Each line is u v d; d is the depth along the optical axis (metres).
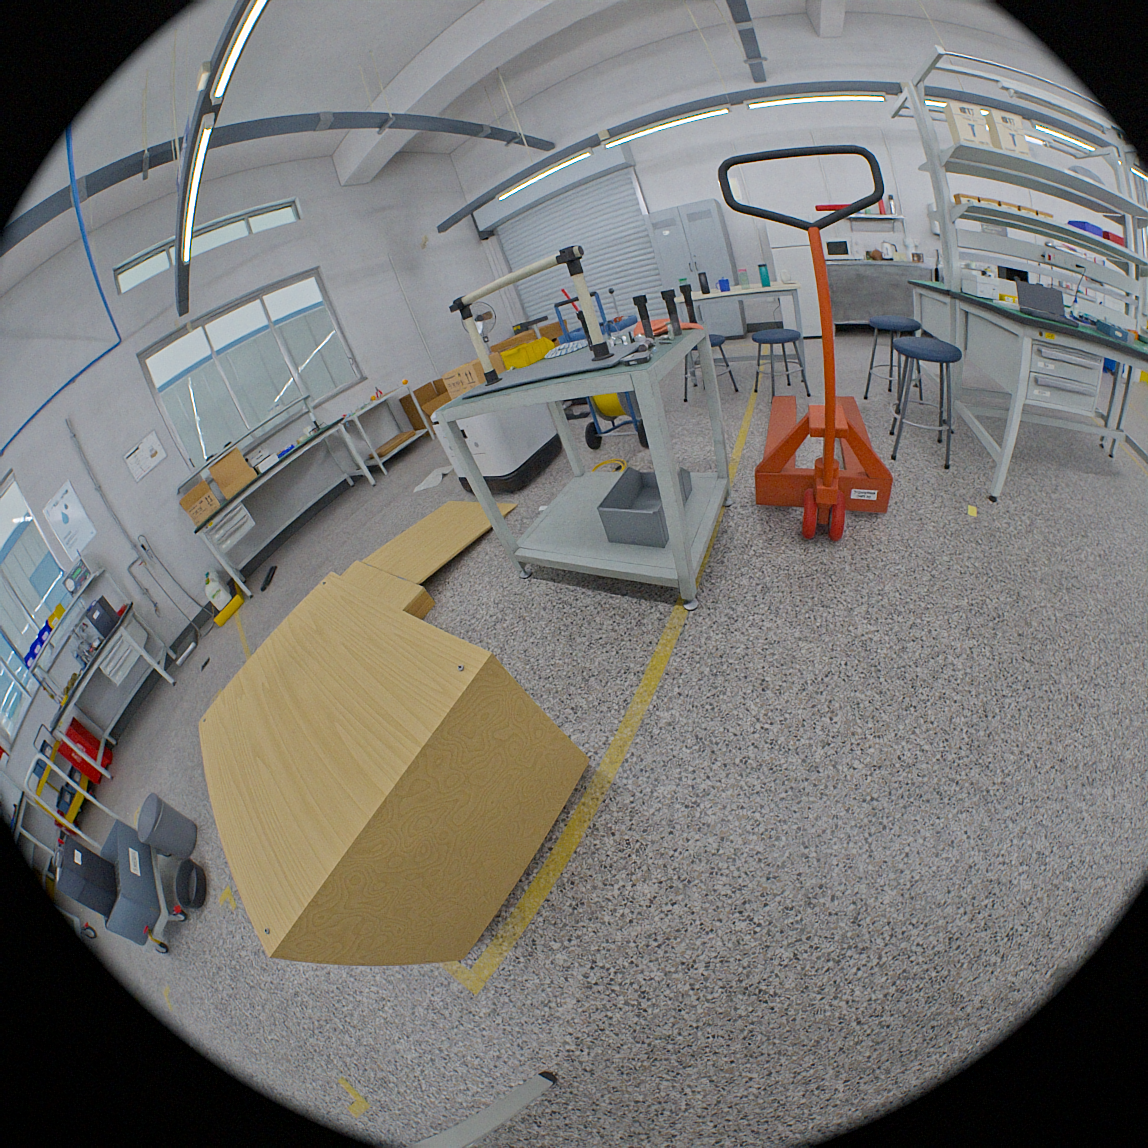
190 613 2.119
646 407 0.745
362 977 0.302
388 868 0.300
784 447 1.151
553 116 2.979
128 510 1.521
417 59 1.301
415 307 4.147
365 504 3.001
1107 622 0.328
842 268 2.697
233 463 2.252
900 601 0.844
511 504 2.038
